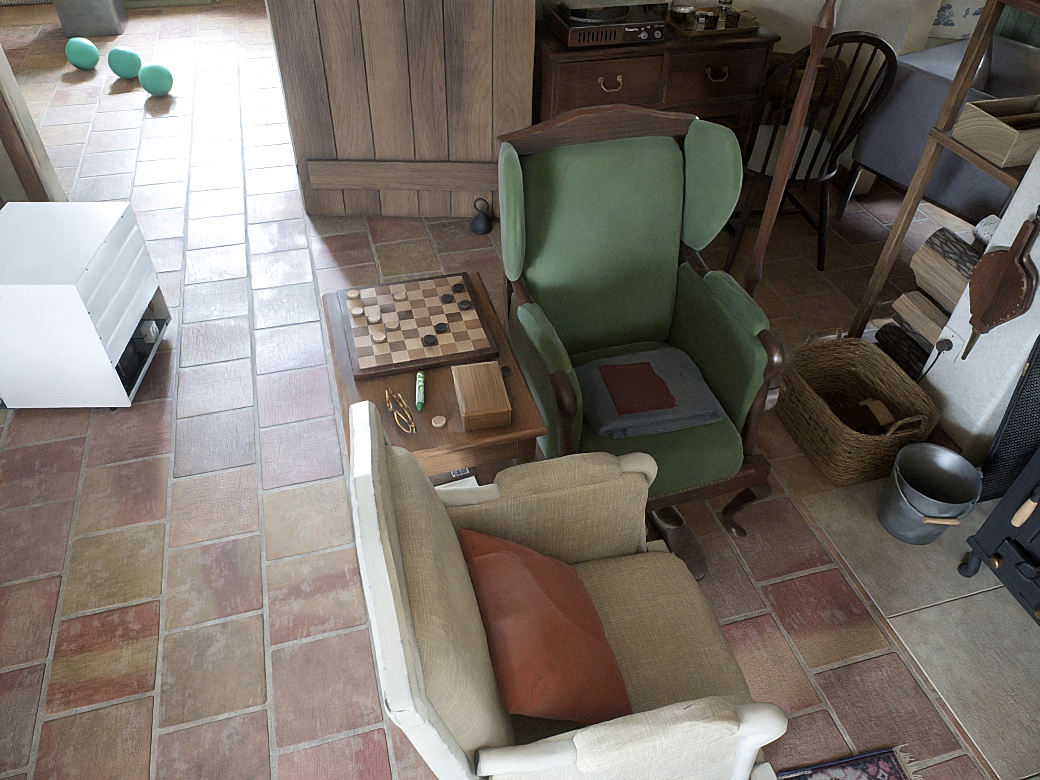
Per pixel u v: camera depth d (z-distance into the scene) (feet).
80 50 14.680
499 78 9.799
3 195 9.987
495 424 5.218
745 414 6.376
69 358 7.561
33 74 14.873
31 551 6.792
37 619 6.306
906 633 6.388
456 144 10.404
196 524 7.056
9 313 7.156
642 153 6.194
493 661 4.071
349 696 5.893
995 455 7.095
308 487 7.414
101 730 5.656
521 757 3.536
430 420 5.277
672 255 6.769
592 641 4.368
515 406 5.401
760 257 7.007
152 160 12.357
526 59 9.641
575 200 6.189
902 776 5.533
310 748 5.601
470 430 5.206
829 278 10.322
